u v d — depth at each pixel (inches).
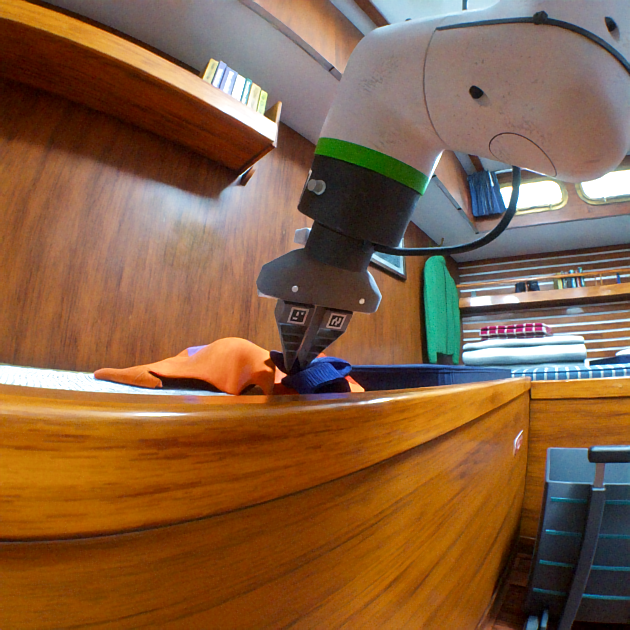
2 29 9.10
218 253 28.96
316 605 4.28
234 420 3.57
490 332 57.49
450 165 56.54
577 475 22.07
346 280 10.91
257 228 32.88
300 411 4.44
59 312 18.12
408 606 6.72
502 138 5.14
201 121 23.37
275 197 35.36
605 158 3.78
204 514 3.10
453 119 5.79
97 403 2.60
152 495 2.68
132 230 22.82
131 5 18.16
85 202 19.88
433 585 8.05
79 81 16.47
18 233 15.98
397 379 16.59
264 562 3.73
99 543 2.30
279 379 15.68
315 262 10.16
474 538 11.67
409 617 6.75
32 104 15.78
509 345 52.04
